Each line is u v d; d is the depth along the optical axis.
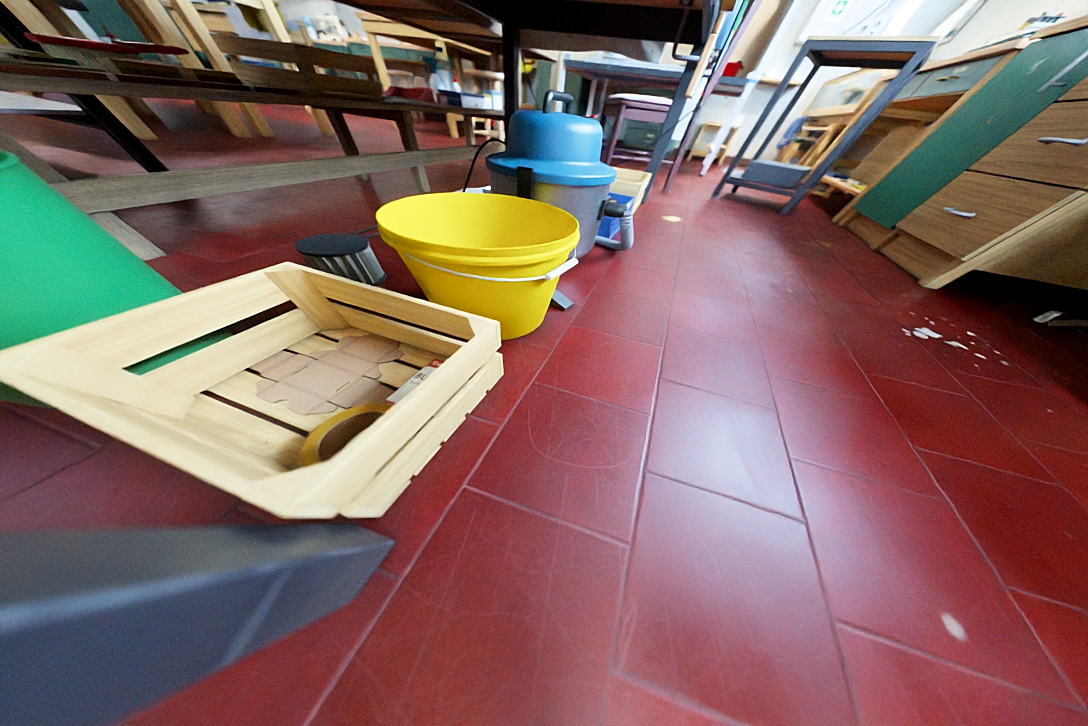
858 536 0.319
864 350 0.613
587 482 0.334
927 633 0.261
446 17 1.019
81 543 0.094
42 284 0.247
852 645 0.249
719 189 1.694
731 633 0.247
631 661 0.228
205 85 0.600
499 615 0.241
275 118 2.462
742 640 0.244
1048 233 0.752
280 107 3.200
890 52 1.088
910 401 0.502
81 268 0.266
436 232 0.476
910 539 0.322
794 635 0.250
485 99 1.423
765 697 0.221
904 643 0.254
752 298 0.749
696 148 3.386
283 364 0.409
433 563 0.262
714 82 1.269
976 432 0.461
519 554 0.274
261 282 0.364
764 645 0.243
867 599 0.276
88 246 0.272
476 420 0.382
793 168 1.488
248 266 0.616
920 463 0.403
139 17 1.816
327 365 0.416
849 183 1.777
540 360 0.485
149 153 0.854
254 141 1.629
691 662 0.231
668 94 2.809
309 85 0.802
